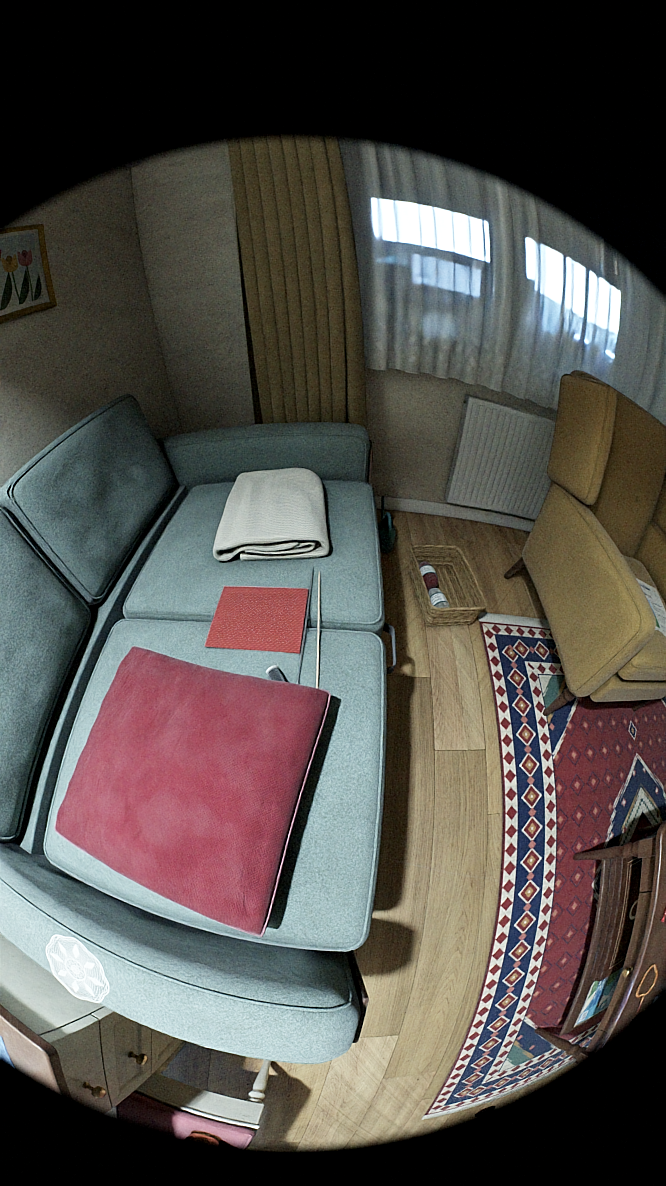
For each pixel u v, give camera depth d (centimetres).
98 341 60.9
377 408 117.4
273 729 45.9
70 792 42.1
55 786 55.8
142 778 40.8
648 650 55.1
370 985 53.8
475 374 83.5
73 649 66.8
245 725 46.1
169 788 40.0
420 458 134.9
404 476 145.5
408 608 125.7
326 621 70.3
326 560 78.3
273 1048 15.2
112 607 79.2
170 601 75.7
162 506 103.9
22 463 54.6
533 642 111.2
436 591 120.5
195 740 44.0
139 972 22.0
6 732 45.0
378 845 45.5
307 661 63.5
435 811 83.6
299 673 61.5
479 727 96.6
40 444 58.5
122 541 82.2
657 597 65.4
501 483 125.9
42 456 51.4
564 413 59.4
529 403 92.4
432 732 97.7
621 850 42.3
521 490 125.3
